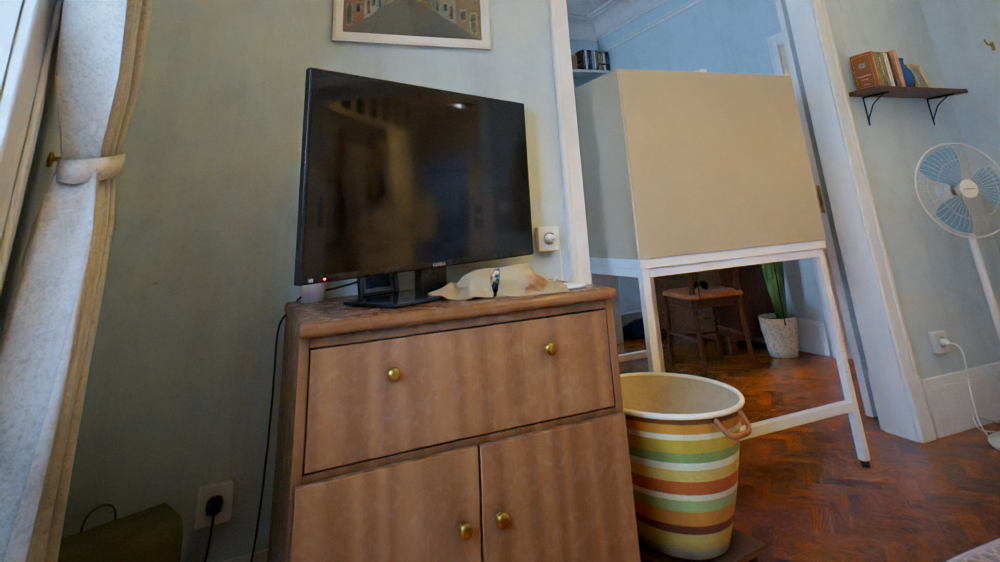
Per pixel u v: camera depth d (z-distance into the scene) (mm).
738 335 4219
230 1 2050
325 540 1214
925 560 1750
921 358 2714
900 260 2865
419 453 1345
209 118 1903
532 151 2305
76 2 1114
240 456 1653
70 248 1035
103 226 1176
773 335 4051
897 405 2638
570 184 2304
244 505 1623
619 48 6673
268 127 1963
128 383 1613
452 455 1351
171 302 1706
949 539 1848
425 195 1754
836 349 2487
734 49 5047
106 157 1132
